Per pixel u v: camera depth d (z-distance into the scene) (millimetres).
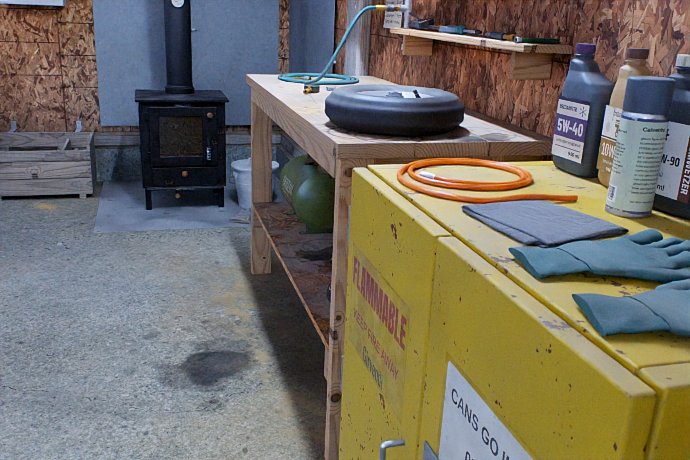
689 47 1299
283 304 2867
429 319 950
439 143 1634
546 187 1168
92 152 4323
